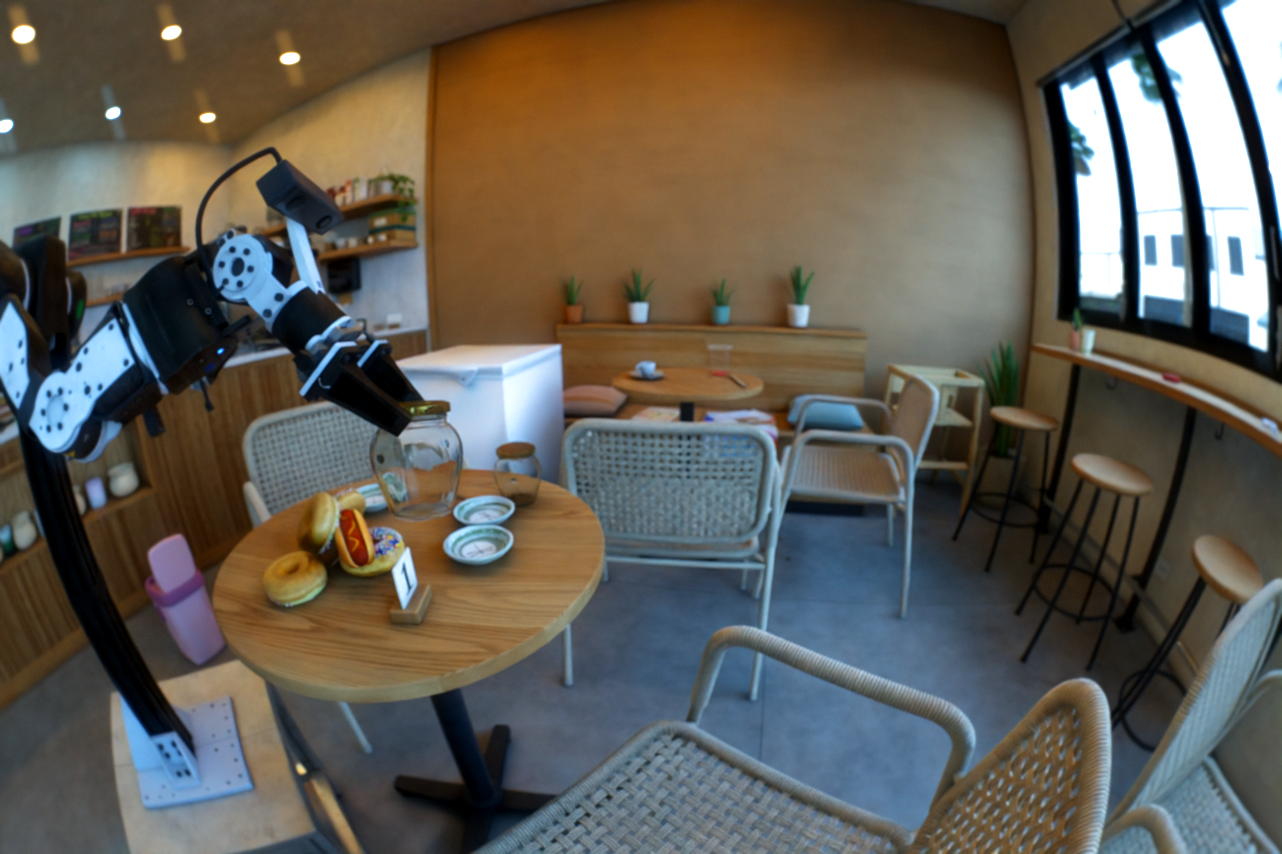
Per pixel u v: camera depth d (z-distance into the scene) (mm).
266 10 1531
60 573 243
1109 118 1099
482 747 995
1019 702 922
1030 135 1846
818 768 903
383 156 2958
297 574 468
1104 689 799
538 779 914
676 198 2565
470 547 611
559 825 471
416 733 1010
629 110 2486
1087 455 1089
